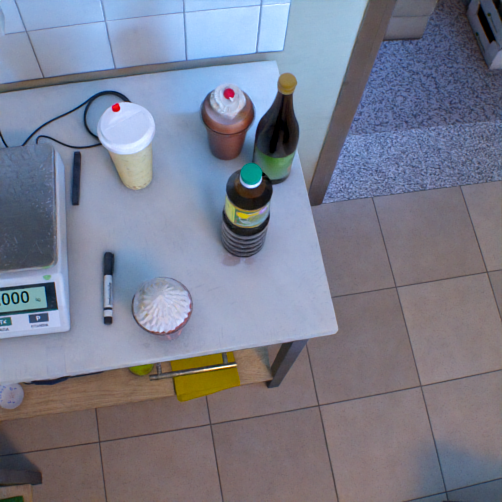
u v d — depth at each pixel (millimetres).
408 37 2444
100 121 1042
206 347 1112
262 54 1352
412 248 2135
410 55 2433
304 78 1464
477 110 2361
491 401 1962
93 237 1171
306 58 1392
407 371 1981
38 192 1083
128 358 1095
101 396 1698
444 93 2378
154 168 1231
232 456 1855
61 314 1074
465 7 2552
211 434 1875
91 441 1842
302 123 1654
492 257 2143
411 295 2074
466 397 1962
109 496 1789
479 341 2031
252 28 1266
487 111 2363
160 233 1183
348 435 1898
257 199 973
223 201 1215
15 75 1262
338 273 2085
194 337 1117
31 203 1075
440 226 2172
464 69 2429
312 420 1908
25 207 1071
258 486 1828
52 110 1264
